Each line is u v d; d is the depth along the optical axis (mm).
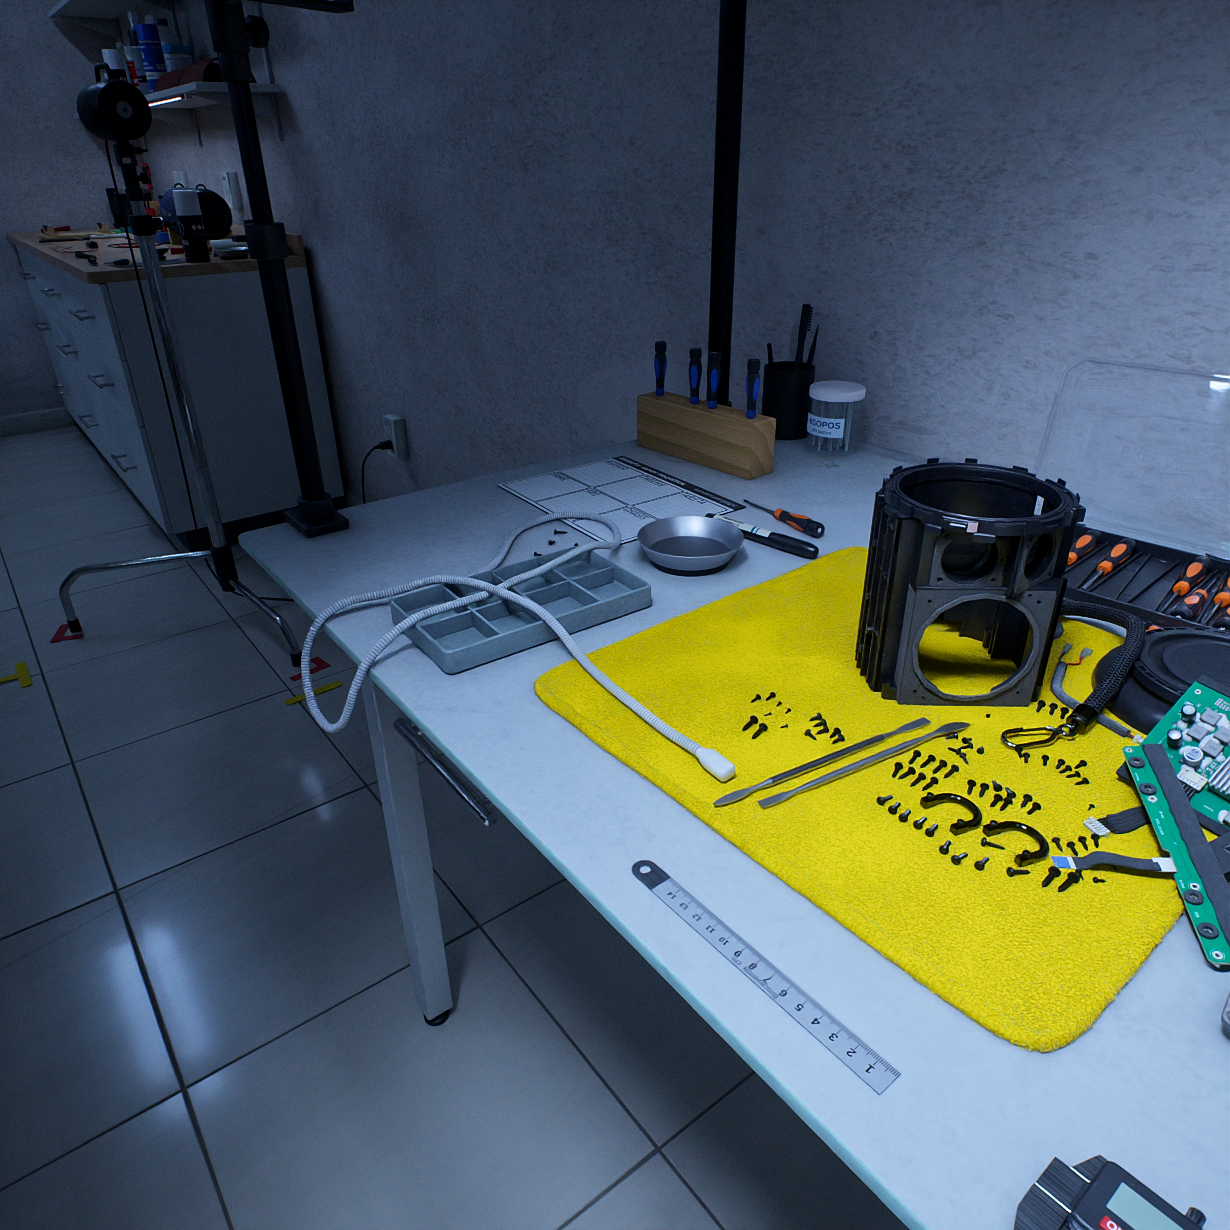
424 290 2149
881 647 624
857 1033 397
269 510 2871
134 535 2925
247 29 755
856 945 441
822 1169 1069
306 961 1358
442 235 2000
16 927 1426
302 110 2417
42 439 3963
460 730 612
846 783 549
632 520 955
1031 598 582
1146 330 900
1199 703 544
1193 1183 338
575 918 1427
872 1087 373
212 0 726
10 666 2170
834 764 566
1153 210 864
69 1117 1142
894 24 1017
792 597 780
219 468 2728
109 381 2743
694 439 1122
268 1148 1101
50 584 2591
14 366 3944
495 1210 1033
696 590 804
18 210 3756
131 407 2545
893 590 603
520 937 1394
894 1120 361
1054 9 881
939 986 413
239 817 1659
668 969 430
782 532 924
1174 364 888
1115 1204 317
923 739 581
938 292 1070
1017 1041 389
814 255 1200
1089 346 949
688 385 1482
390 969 1342
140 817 1662
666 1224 1017
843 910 454
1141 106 846
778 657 688
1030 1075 378
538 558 821
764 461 1080
